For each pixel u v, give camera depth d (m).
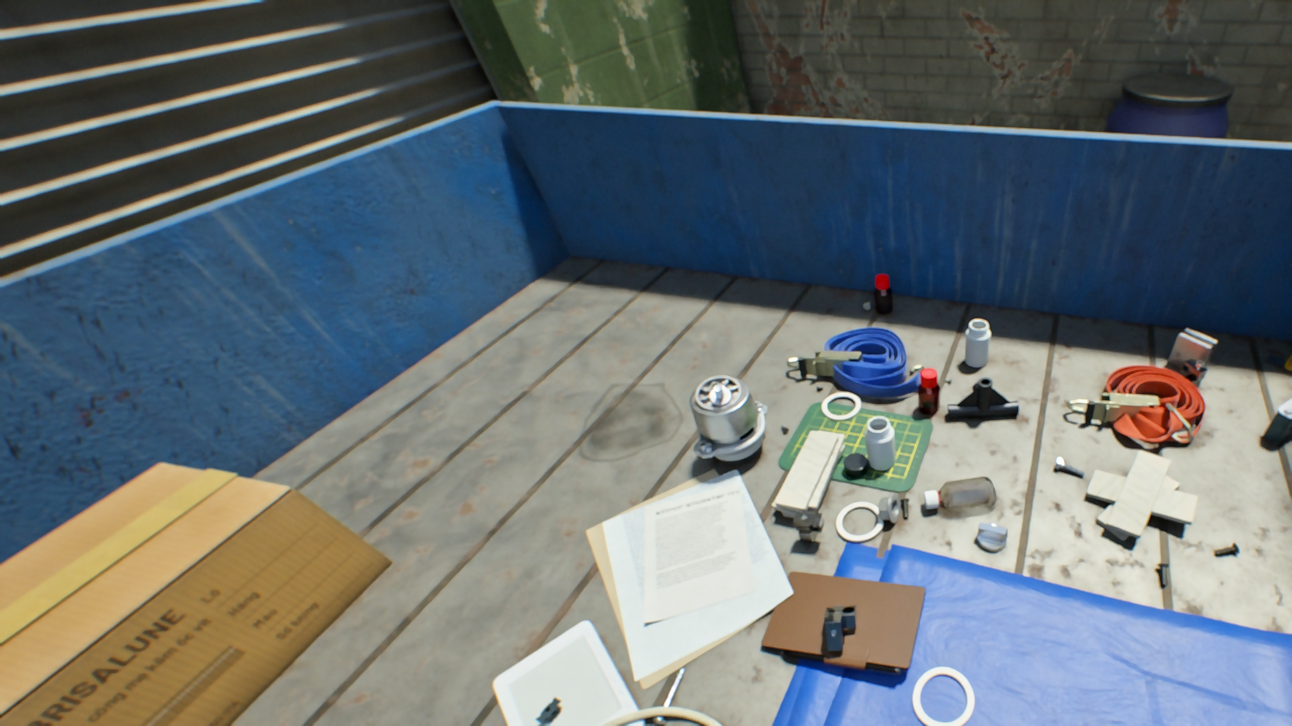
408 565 0.799
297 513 0.684
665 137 1.159
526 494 0.886
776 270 1.327
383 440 0.987
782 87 2.921
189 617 0.603
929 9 2.515
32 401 0.716
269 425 0.945
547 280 1.382
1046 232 1.090
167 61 1.202
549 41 1.844
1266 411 0.977
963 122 2.811
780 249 1.281
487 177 1.229
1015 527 0.817
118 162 1.169
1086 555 0.780
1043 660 0.674
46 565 0.602
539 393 1.068
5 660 0.527
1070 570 0.764
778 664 0.682
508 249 1.304
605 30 2.048
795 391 1.051
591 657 0.687
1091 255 1.099
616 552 0.802
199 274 0.838
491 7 1.665
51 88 1.073
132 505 0.660
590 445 0.963
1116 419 0.950
